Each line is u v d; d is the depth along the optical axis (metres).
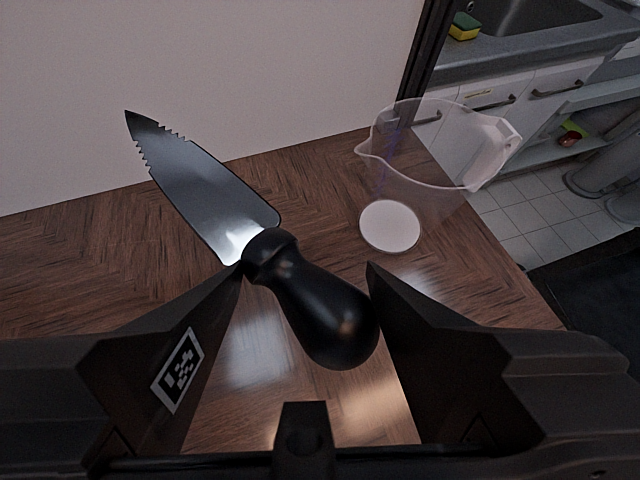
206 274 0.406
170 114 0.406
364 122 0.560
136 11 0.292
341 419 0.311
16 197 0.442
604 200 1.493
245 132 0.481
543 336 0.052
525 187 1.548
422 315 0.078
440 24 0.394
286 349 0.350
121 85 0.349
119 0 0.280
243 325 0.367
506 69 0.754
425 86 0.481
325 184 0.494
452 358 0.065
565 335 0.052
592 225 1.410
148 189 0.493
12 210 0.462
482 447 0.054
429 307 0.083
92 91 0.344
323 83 0.447
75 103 0.350
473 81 0.757
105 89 0.347
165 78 0.360
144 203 0.477
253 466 0.051
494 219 1.438
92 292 0.393
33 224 0.457
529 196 1.514
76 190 0.470
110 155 0.432
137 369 0.058
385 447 0.054
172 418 0.072
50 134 0.373
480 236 0.433
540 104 0.943
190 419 0.082
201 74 0.370
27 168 0.405
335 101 0.487
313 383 0.330
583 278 1.064
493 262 0.409
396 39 0.421
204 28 0.325
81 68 0.320
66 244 0.436
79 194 0.479
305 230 0.443
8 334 0.365
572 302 1.016
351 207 0.466
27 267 0.416
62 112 0.354
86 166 0.435
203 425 0.310
